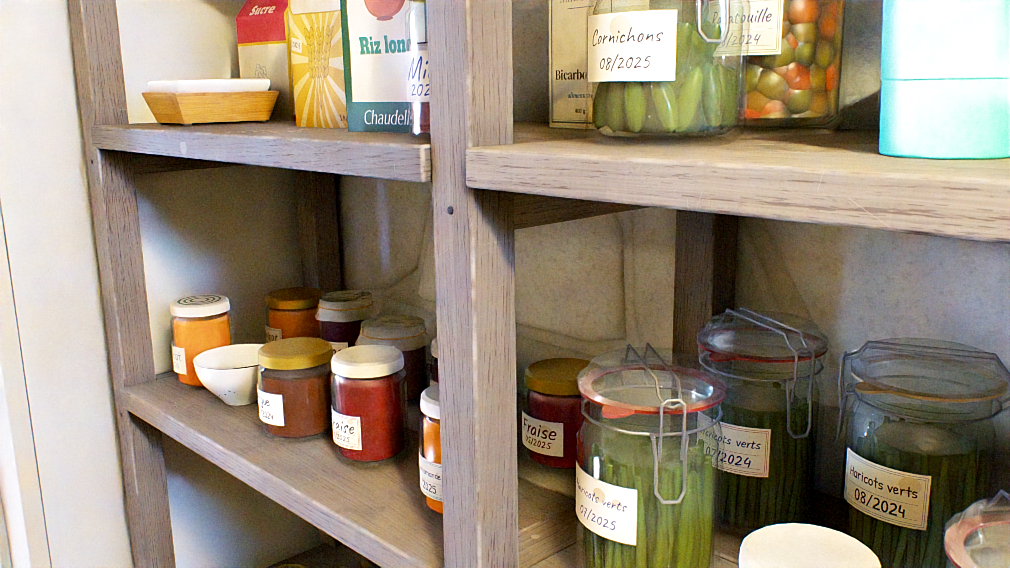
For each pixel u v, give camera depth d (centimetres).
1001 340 68.6
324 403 93.9
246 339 132.1
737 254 84.1
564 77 80.2
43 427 114.2
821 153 48.8
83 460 118.3
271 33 108.1
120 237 109.0
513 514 66.8
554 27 80.3
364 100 79.4
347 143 67.3
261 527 138.8
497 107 59.6
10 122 106.3
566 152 52.3
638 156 48.7
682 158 46.9
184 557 130.5
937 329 71.9
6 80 105.4
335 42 85.4
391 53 76.4
